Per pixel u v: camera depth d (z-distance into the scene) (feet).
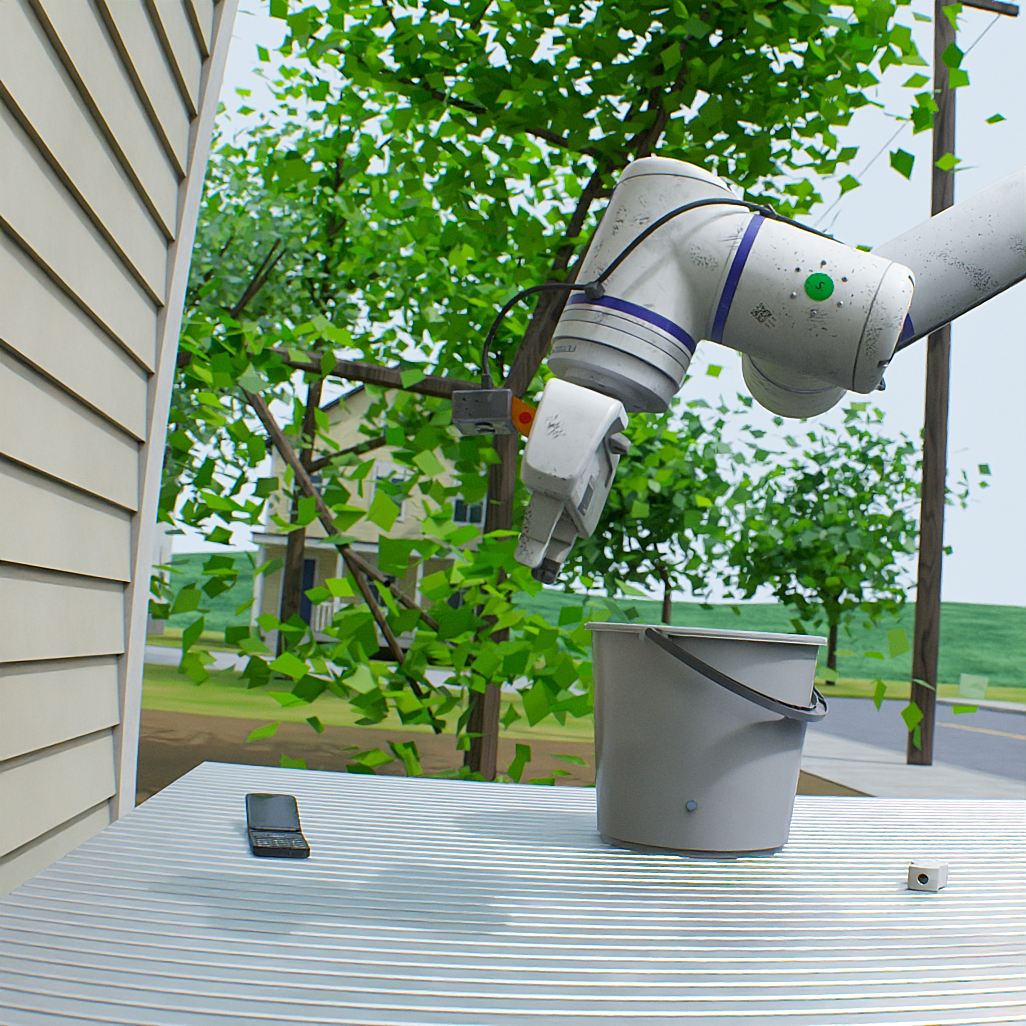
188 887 2.981
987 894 3.789
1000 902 3.680
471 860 3.833
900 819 5.545
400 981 2.390
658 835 4.227
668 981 2.580
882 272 2.833
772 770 4.320
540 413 2.569
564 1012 2.300
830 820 5.391
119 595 5.683
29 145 3.718
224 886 3.052
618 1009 2.342
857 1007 2.453
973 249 3.274
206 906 2.834
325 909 2.945
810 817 5.457
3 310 3.645
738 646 4.241
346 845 3.862
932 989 2.616
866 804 6.072
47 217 3.985
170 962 2.317
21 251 3.812
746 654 4.250
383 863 3.629
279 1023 2.024
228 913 2.771
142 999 2.028
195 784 4.822
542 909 3.204
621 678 4.335
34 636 4.284
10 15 3.278
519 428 2.863
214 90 6.319
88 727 5.111
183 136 5.918
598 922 3.104
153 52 5.077
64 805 4.754
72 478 4.637
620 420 2.684
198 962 2.333
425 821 4.529
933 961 2.877
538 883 3.564
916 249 3.285
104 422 5.170
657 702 4.249
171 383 6.242
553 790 5.815
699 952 2.860
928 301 3.279
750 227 2.846
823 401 3.340
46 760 4.555
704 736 4.217
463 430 2.901
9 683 4.057
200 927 2.631
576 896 3.410
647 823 4.245
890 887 3.842
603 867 3.898
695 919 3.237
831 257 2.832
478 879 3.531
